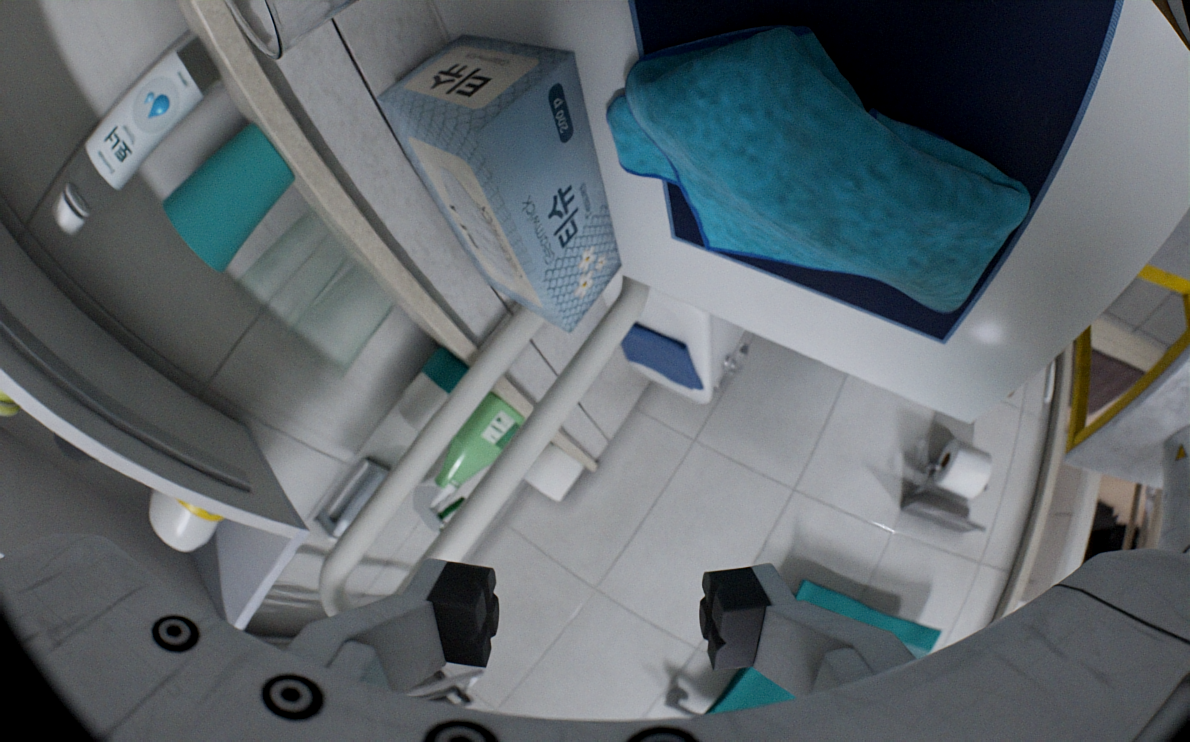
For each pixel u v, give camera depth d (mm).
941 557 668
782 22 178
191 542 201
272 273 354
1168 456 252
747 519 829
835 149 161
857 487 820
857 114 147
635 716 577
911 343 285
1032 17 107
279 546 263
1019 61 122
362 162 306
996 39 123
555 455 870
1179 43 64
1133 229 123
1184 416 232
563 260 354
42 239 129
